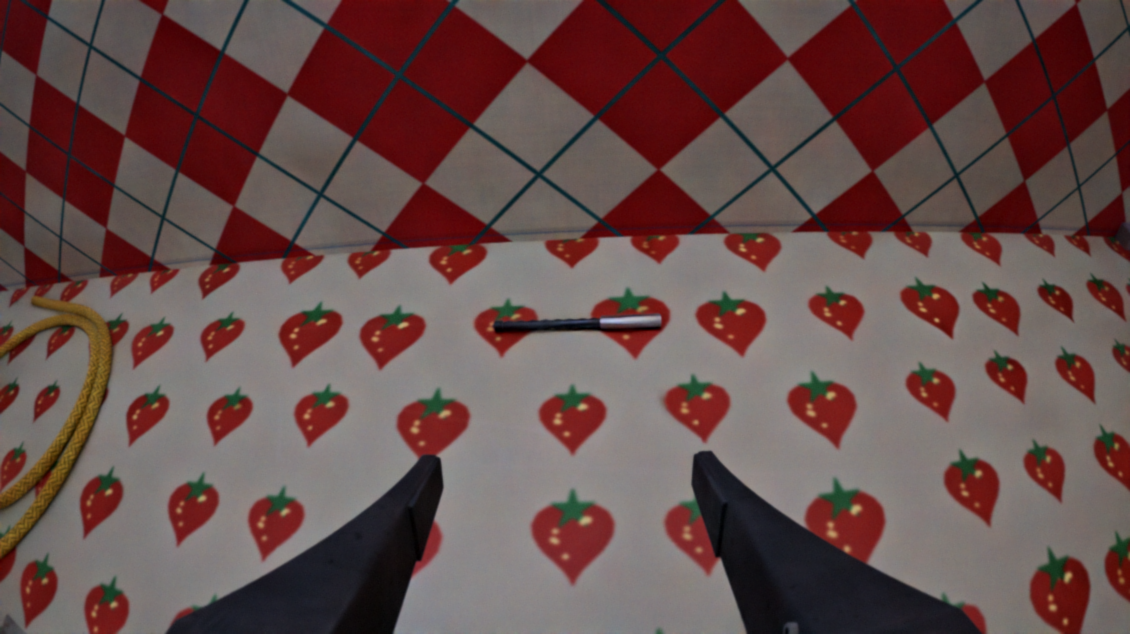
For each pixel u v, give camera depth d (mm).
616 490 213
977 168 285
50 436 236
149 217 315
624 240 330
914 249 310
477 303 298
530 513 207
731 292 291
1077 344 238
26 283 356
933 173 291
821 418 228
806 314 275
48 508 200
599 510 207
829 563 76
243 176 298
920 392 232
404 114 277
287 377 266
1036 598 147
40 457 224
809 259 308
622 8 238
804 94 264
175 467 225
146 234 325
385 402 252
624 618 174
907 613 60
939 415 221
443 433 237
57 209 304
